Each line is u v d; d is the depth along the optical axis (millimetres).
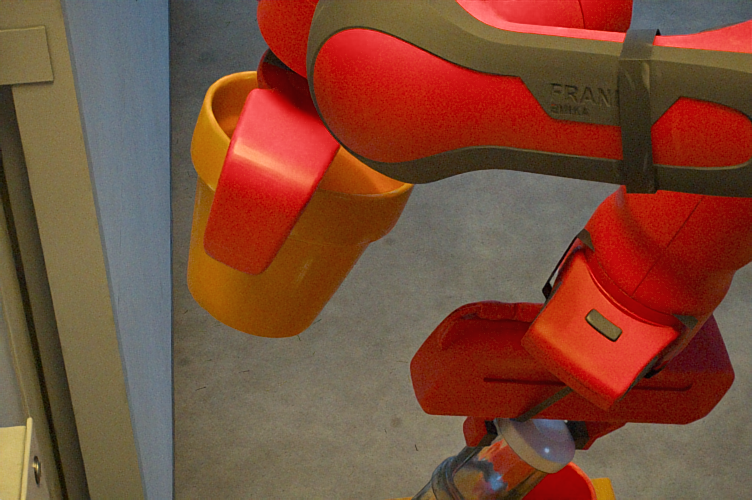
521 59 759
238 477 2767
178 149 3498
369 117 800
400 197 1102
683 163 741
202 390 2932
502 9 805
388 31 784
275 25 942
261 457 2800
